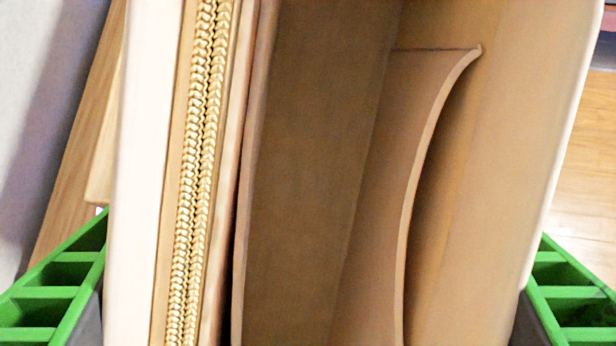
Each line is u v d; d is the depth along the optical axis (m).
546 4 0.073
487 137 0.088
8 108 0.409
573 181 1.217
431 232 0.116
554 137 0.069
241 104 0.085
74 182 0.460
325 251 0.201
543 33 0.073
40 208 0.471
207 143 0.082
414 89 0.130
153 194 0.083
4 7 0.389
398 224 0.116
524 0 0.079
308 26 0.176
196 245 0.087
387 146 0.154
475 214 0.090
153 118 0.076
